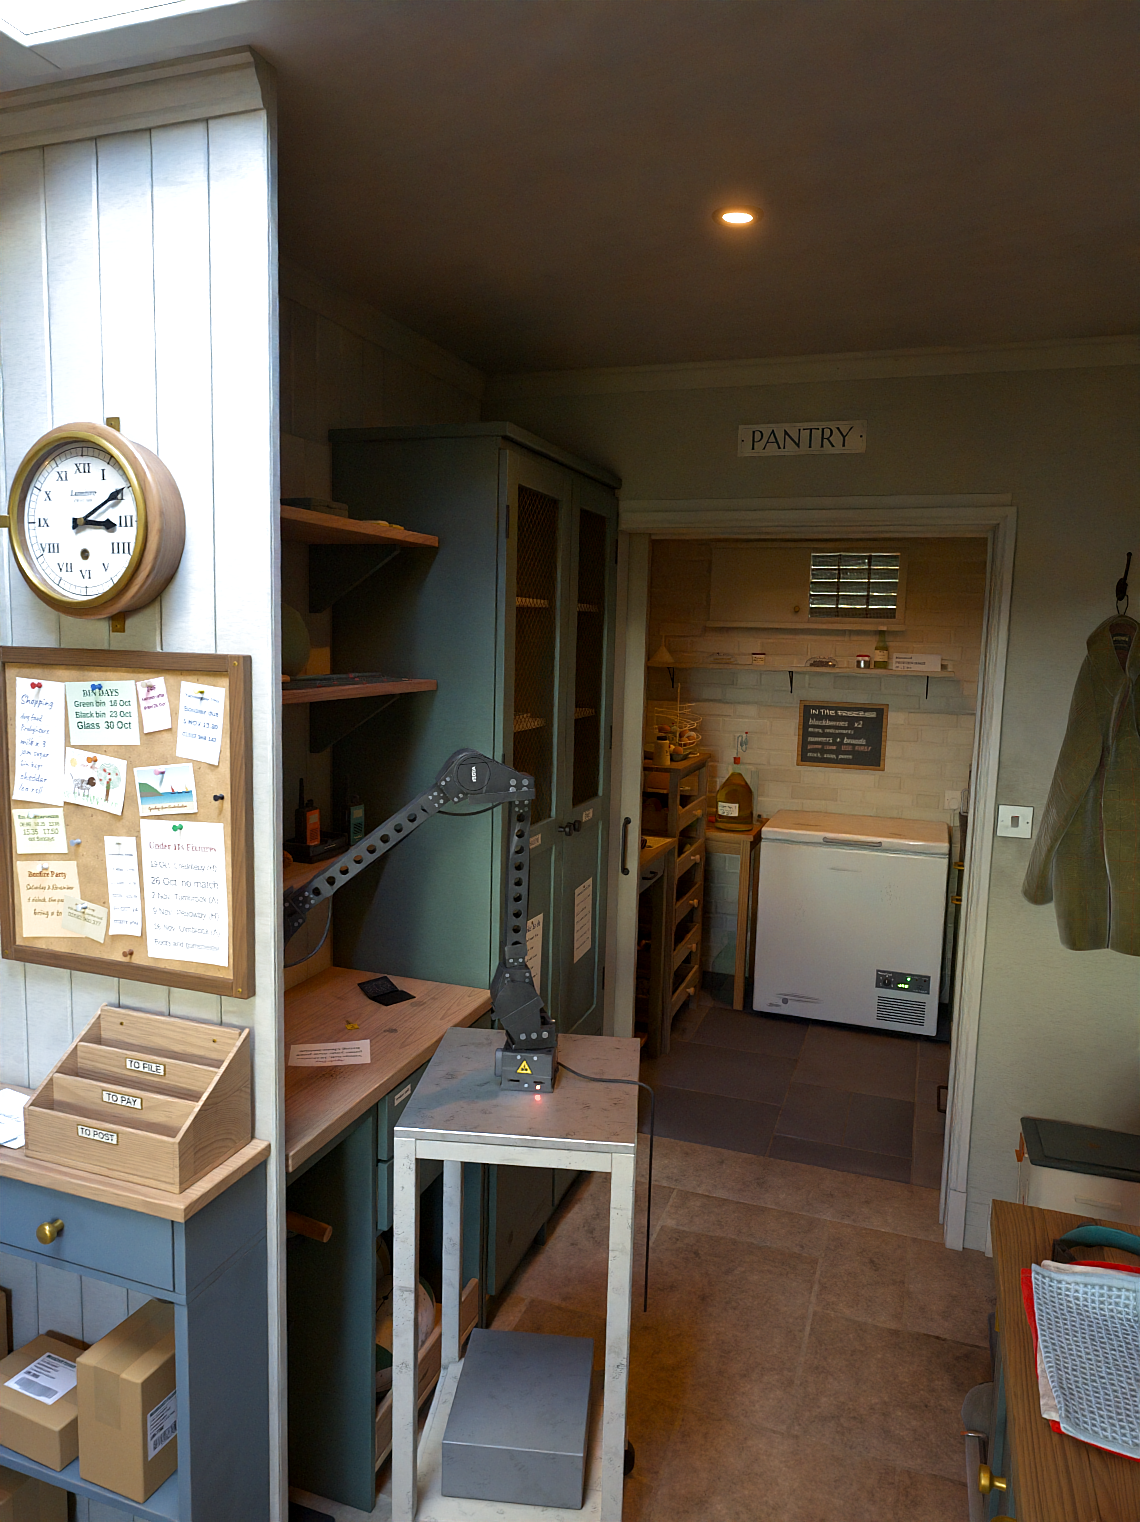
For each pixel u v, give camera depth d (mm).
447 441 2239
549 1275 2704
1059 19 1236
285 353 2172
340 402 2385
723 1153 3363
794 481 2814
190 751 1506
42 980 1670
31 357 1547
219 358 1437
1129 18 1231
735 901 5094
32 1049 1693
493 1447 1723
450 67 1376
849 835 4333
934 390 2673
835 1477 2077
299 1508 1953
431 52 1341
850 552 4722
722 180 1697
